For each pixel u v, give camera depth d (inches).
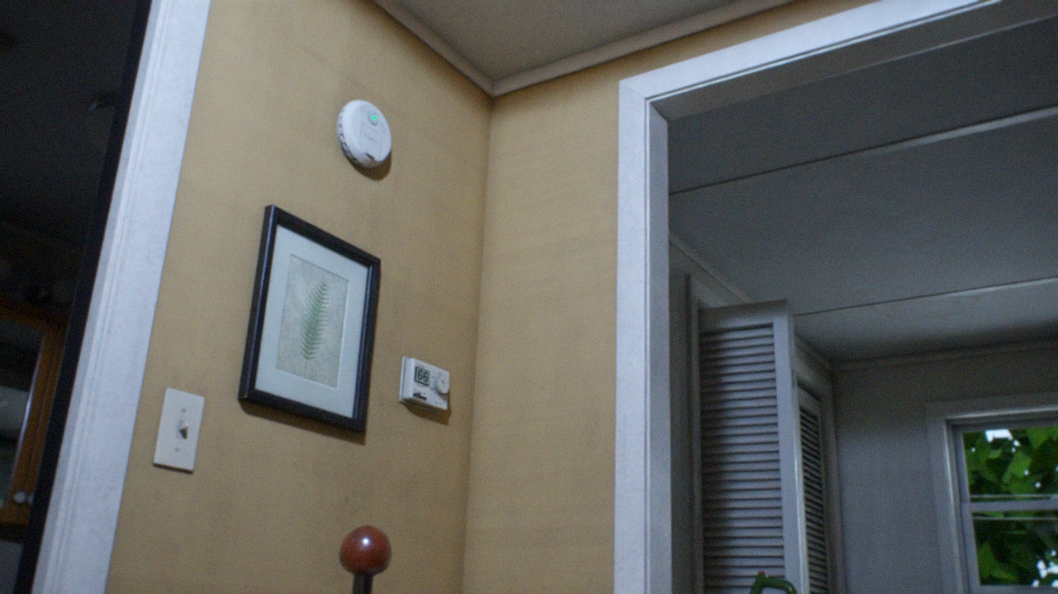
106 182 58.78
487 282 85.56
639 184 79.08
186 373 58.23
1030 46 83.72
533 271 83.07
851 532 164.74
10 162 112.73
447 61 86.63
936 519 157.60
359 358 70.65
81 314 55.79
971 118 95.11
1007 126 96.24
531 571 74.21
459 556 77.50
